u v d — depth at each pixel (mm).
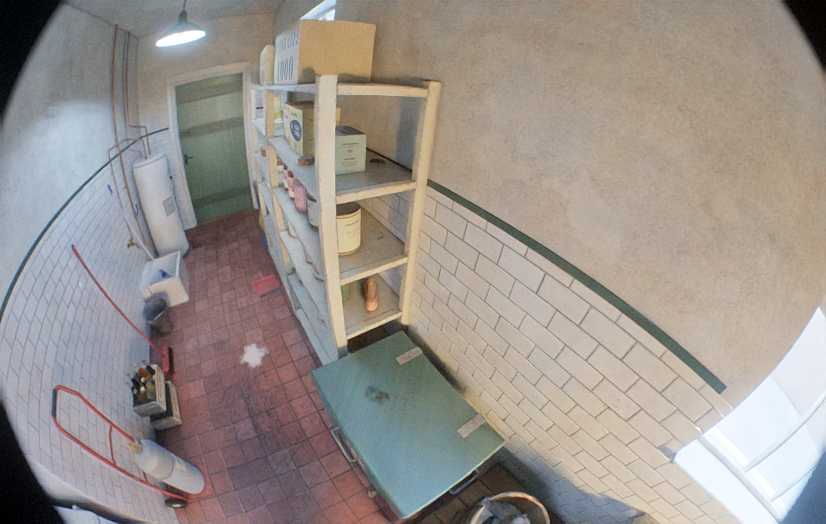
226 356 1787
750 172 225
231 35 2118
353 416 895
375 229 1278
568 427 731
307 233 1187
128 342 1223
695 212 352
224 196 3339
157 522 445
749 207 245
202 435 1219
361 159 951
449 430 894
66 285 581
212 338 1883
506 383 933
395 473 739
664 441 443
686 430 389
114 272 1258
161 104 2007
